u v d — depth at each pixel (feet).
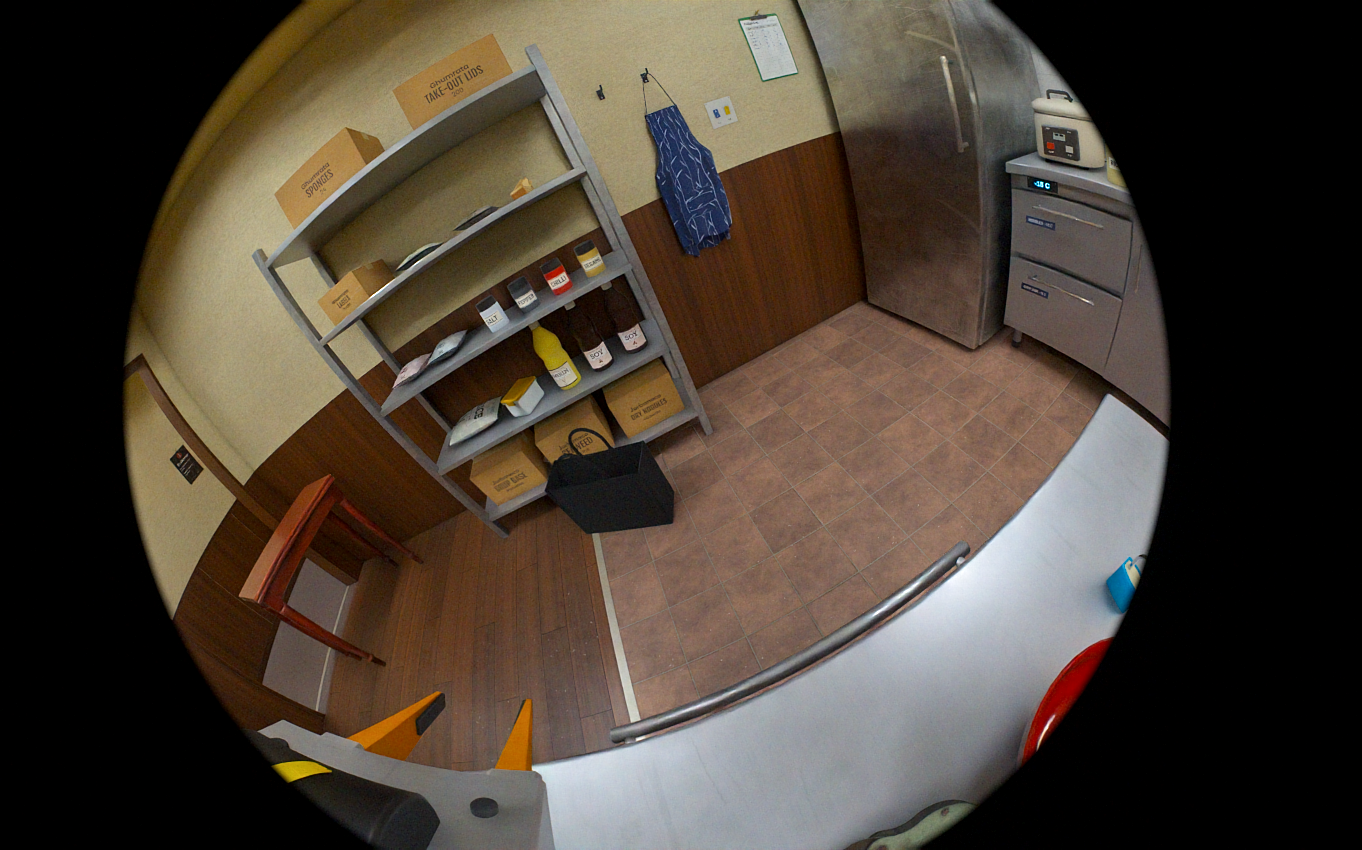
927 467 3.436
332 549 5.880
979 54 1.893
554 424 5.107
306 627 3.234
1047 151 2.000
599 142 4.083
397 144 2.596
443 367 3.971
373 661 3.963
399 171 3.206
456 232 4.186
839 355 5.512
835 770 0.473
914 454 3.638
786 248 5.489
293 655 4.812
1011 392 3.440
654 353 4.510
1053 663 0.362
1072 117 1.429
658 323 4.308
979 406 3.587
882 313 5.828
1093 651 0.247
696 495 4.654
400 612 4.955
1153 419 1.754
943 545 2.754
